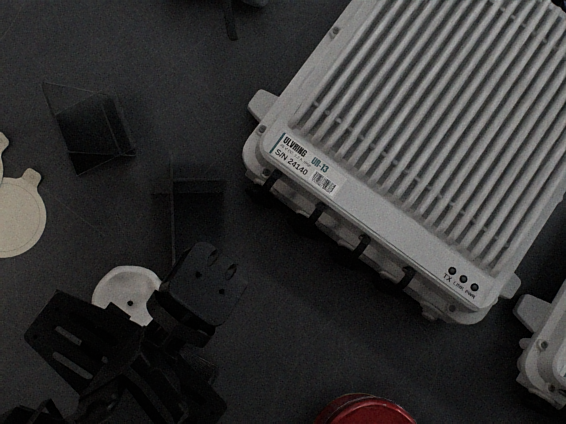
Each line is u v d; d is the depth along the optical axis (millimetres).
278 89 830
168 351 503
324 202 738
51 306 513
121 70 808
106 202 788
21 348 757
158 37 818
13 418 441
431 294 773
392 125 741
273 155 732
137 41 814
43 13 803
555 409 830
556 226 858
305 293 806
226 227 803
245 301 796
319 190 734
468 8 781
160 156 802
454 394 816
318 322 804
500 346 830
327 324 805
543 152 759
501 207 755
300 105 742
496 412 820
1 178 773
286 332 798
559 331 775
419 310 822
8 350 755
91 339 522
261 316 796
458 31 766
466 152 761
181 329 492
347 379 801
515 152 768
